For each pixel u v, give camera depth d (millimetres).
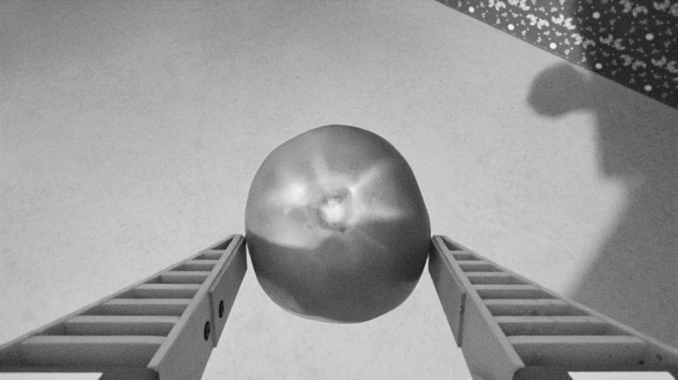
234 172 526
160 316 98
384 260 126
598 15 533
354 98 579
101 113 583
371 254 125
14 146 559
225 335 427
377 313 134
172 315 105
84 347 89
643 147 521
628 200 486
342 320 133
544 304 106
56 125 575
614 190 493
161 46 646
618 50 546
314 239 126
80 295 454
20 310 448
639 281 439
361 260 125
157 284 114
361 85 591
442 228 477
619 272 444
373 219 127
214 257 136
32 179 532
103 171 534
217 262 128
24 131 572
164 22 674
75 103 594
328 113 567
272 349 419
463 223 479
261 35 650
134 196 514
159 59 632
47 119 581
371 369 406
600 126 540
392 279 128
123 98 595
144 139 557
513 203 489
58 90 608
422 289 443
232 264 133
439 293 138
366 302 128
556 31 582
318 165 130
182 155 542
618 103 557
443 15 657
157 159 540
